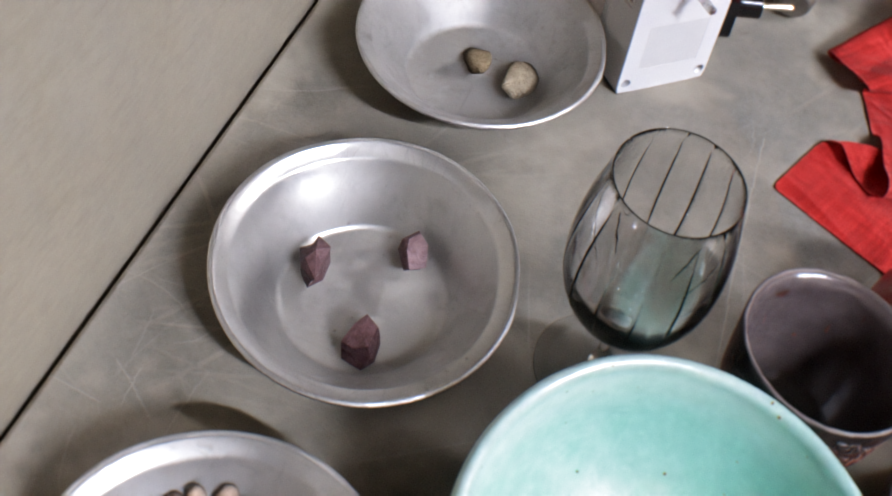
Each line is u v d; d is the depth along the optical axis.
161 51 0.428
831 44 0.564
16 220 0.356
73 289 0.415
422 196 0.457
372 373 0.407
